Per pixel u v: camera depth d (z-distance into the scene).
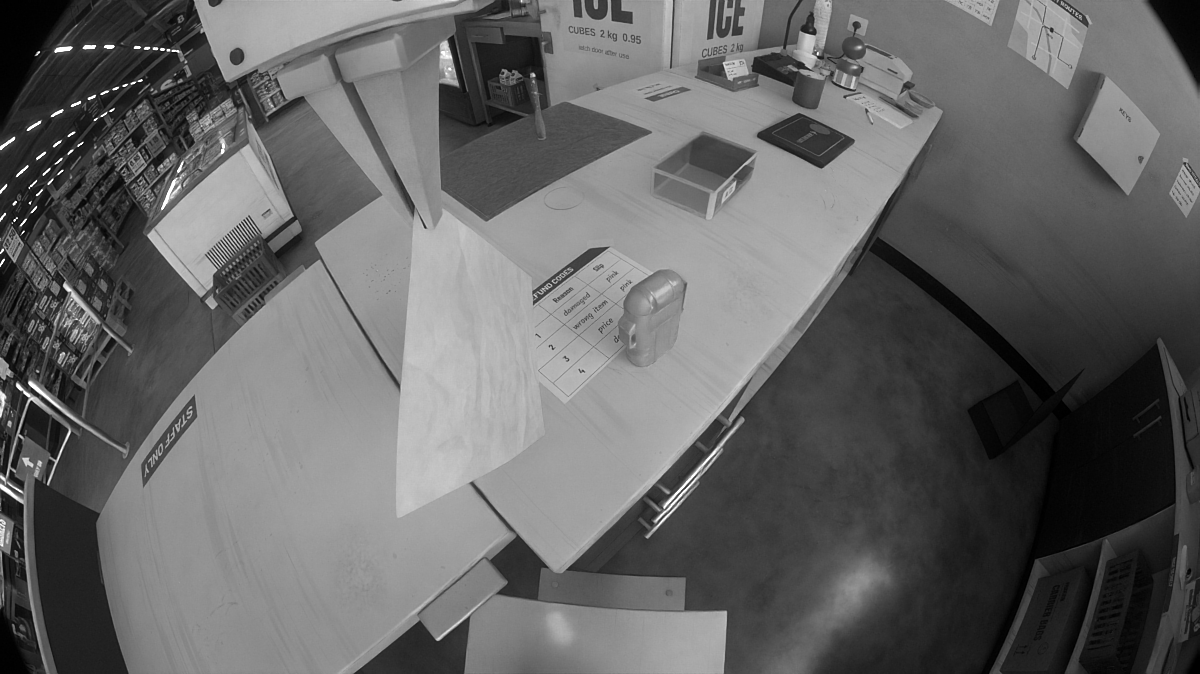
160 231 1.176
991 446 1.201
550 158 0.673
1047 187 0.827
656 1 1.002
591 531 0.358
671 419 0.413
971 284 1.435
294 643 0.280
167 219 1.184
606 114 0.779
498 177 0.649
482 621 0.447
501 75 2.262
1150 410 0.475
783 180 0.637
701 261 0.528
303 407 0.431
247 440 0.405
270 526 0.348
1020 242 1.086
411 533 0.355
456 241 0.184
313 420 0.421
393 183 0.126
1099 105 0.361
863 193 0.629
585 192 0.617
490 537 0.355
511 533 0.368
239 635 0.269
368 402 0.433
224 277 1.598
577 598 1.092
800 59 0.992
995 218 1.140
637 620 0.448
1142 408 0.531
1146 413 0.498
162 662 0.204
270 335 0.498
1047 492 1.066
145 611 0.240
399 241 0.581
